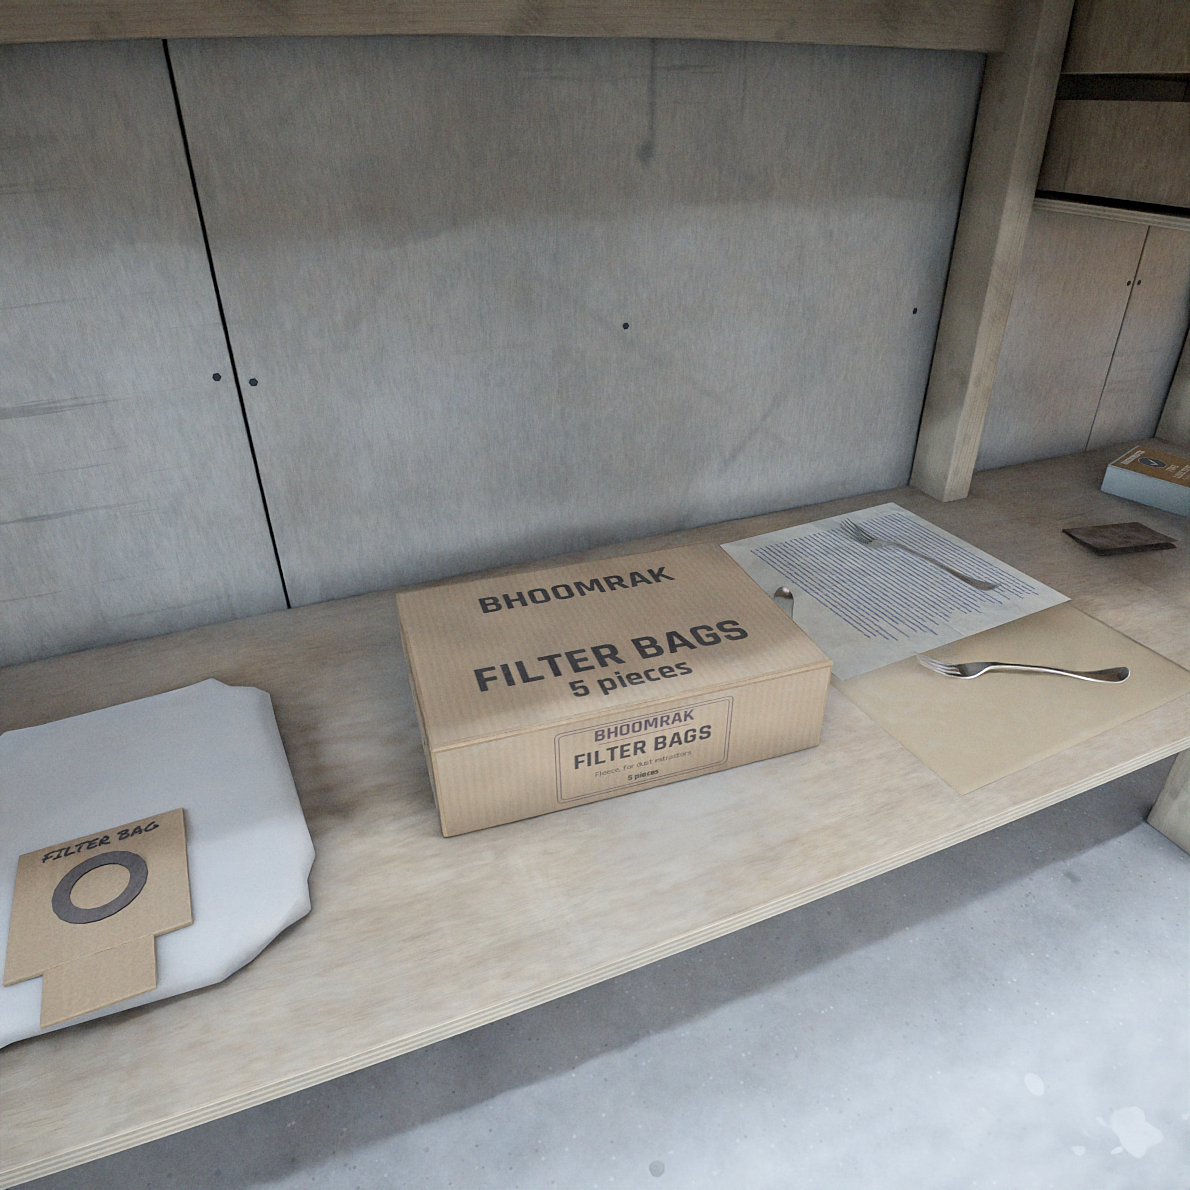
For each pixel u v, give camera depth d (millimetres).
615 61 762
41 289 675
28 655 816
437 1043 703
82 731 671
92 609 820
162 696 714
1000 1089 659
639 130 801
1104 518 1064
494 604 723
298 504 852
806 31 784
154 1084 451
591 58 753
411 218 762
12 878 539
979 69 905
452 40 704
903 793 644
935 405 1085
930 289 1026
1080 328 1158
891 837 605
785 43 812
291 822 588
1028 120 874
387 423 847
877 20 804
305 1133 637
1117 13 797
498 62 726
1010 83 873
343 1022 485
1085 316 1151
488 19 680
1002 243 940
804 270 945
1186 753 844
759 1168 613
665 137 814
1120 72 810
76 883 532
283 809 598
